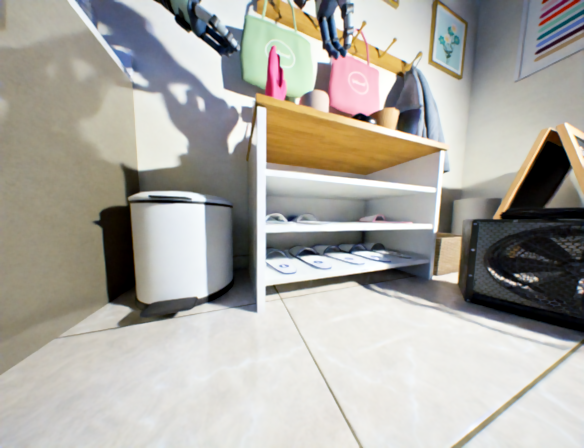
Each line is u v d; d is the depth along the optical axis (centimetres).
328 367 22.1
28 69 23.9
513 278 38.0
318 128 38.7
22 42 23.2
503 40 92.9
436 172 51.8
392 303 38.9
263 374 21.0
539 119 82.2
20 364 22.2
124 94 44.4
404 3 81.3
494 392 19.1
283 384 19.8
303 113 33.2
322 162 62.3
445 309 36.5
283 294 43.0
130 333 28.2
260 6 57.4
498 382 20.2
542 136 55.5
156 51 50.1
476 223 37.7
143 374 20.9
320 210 72.8
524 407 17.6
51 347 25.1
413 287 48.0
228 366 22.1
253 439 14.9
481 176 101.9
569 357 24.0
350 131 39.9
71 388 19.2
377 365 22.5
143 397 18.3
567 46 74.5
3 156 21.2
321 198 71.3
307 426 15.8
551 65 78.9
